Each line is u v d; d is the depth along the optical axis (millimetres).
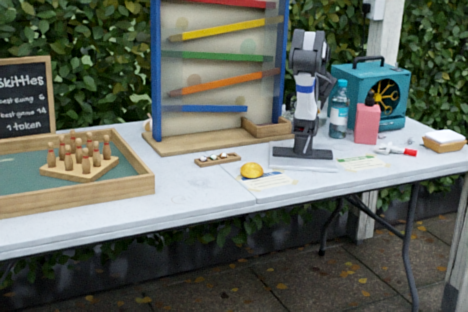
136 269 2789
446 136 2268
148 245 2983
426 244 3101
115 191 1751
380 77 2308
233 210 1791
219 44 2160
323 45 1883
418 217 3356
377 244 3082
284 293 2669
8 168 1894
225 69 2204
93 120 2515
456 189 3706
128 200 1767
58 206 1692
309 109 1994
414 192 2310
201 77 2175
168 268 2806
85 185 1705
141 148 2131
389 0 2597
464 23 3441
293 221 3261
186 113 2199
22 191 1753
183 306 2559
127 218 1669
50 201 1677
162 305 2559
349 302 2627
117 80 2439
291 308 2573
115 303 2560
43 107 2112
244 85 2261
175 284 2701
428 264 2929
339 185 1932
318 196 1912
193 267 2821
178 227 1778
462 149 2238
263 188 1872
